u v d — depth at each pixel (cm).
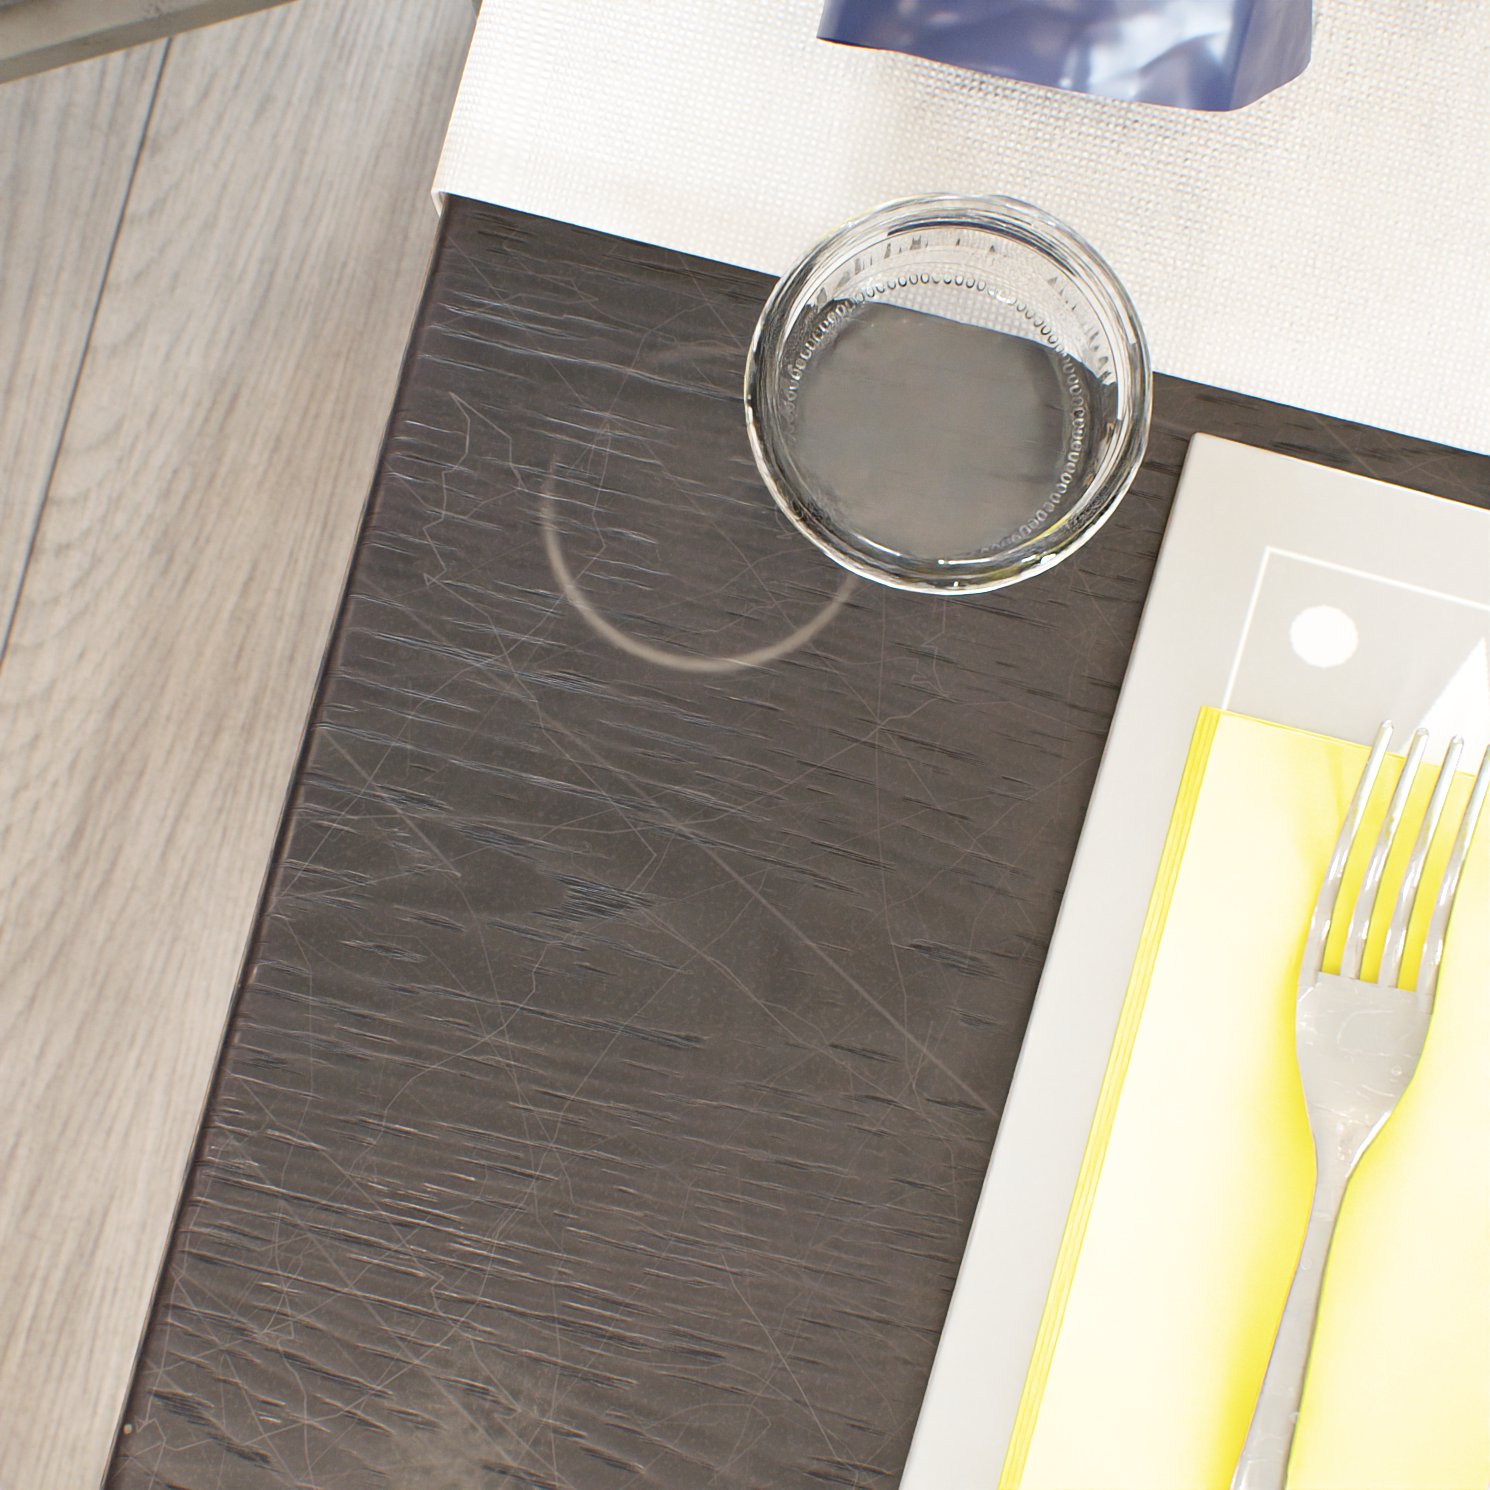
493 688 58.0
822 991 57.8
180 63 134.0
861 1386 57.5
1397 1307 56.8
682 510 58.1
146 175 133.9
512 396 58.2
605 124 58.1
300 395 133.5
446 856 57.9
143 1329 58.0
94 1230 132.3
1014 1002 57.8
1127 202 58.1
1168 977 57.0
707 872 57.9
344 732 58.0
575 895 57.9
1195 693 57.5
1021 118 58.2
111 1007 132.6
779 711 58.0
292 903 57.9
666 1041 57.8
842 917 57.8
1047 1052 57.3
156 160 133.9
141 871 132.8
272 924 57.8
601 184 58.1
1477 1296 56.8
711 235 58.1
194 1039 132.6
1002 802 57.9
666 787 57.9
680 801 57.9
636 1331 57.6
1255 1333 56.8
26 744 133.0
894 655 58.0
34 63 114.9
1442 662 57.5
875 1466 57.5
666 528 58.1
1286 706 57.5
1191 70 55.1
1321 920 56.8
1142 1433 56.7
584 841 57.9
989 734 58.0
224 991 132.7
